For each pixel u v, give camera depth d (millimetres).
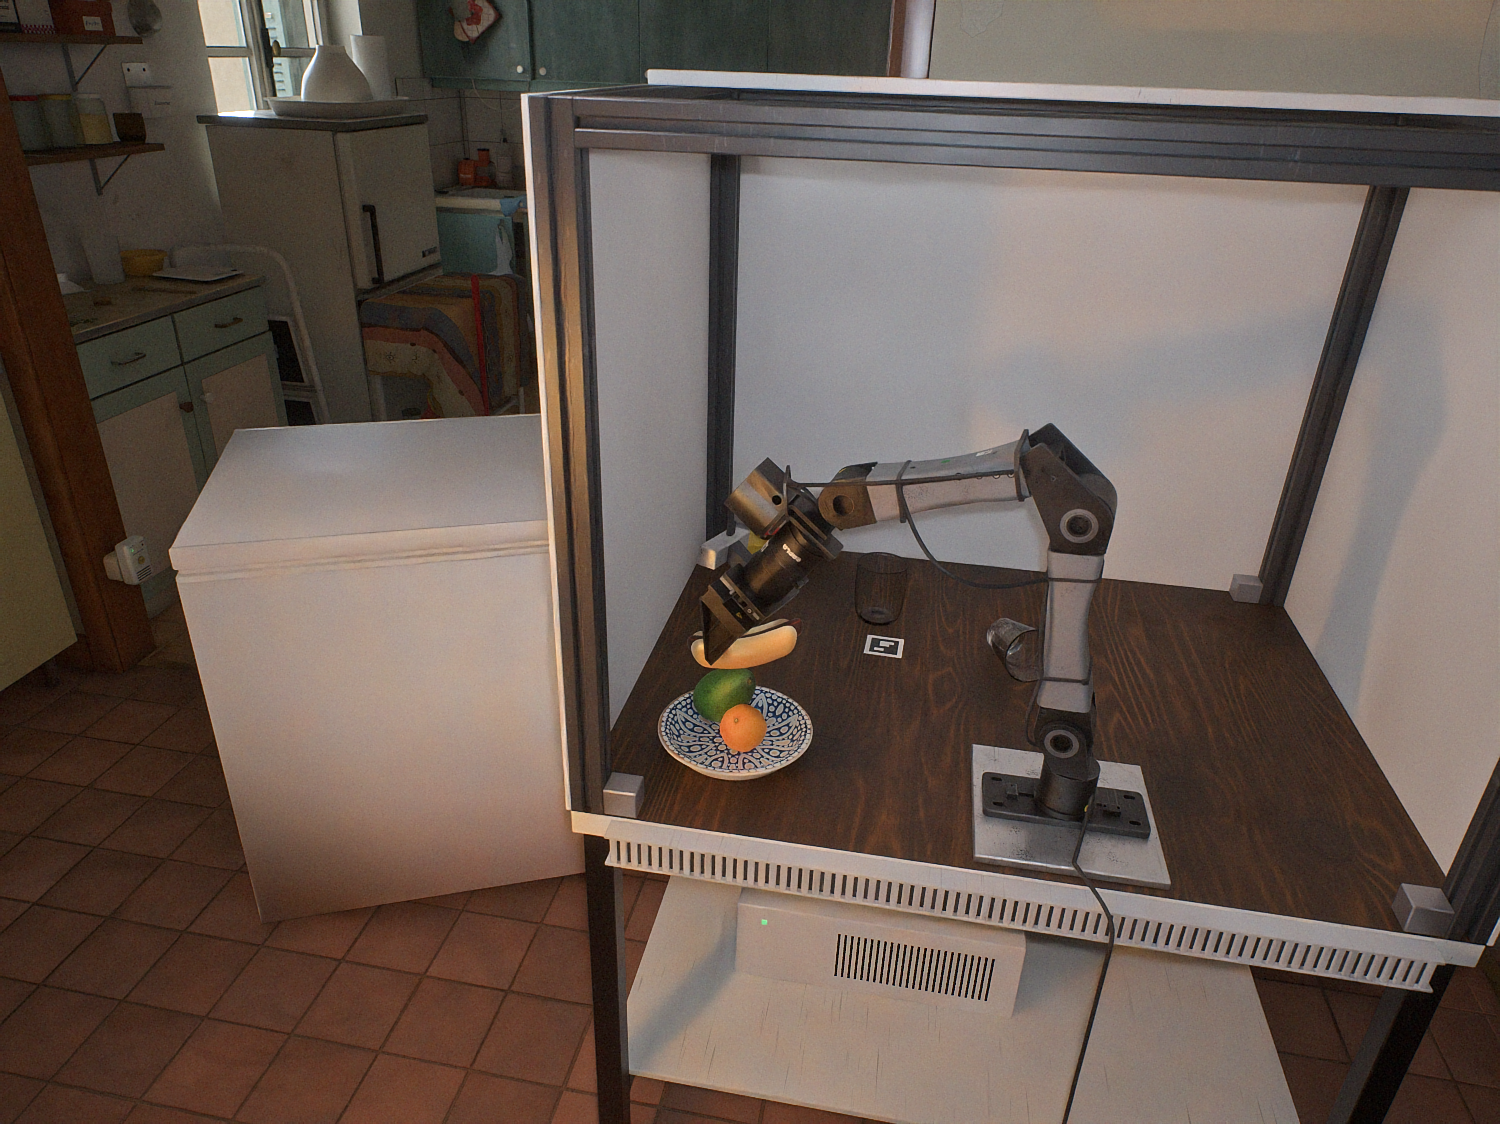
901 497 1081
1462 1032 1848
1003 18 1669
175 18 3372
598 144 873
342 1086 1689
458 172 5350
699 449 1724
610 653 1311
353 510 1710
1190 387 1632
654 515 1463
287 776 1786
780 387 1754
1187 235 1537
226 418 3181
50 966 1888
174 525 3009
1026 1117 1424
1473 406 1203
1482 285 1212
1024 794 1233
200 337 3032
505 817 1942
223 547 1579
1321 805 1261
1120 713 1427
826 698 1439
